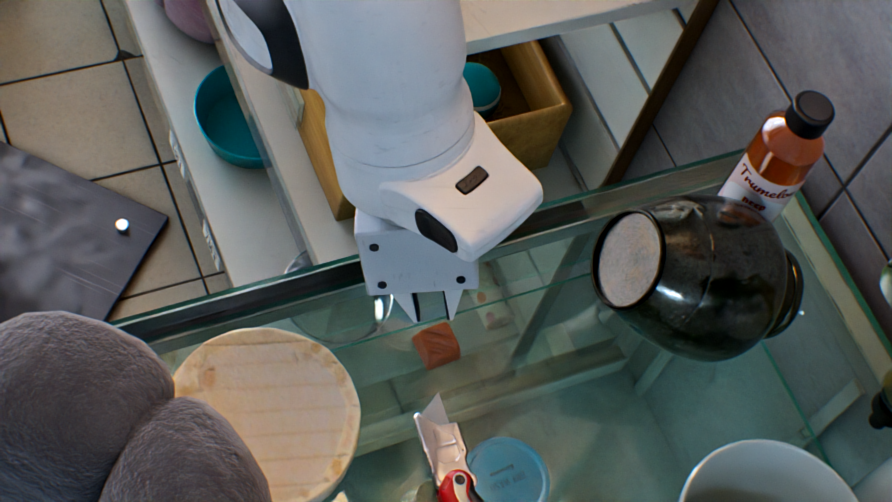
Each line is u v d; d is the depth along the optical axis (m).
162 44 1.857
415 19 0.696
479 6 1.114
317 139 1.380
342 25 0.695
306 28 0.723
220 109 1.817
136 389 0.717
